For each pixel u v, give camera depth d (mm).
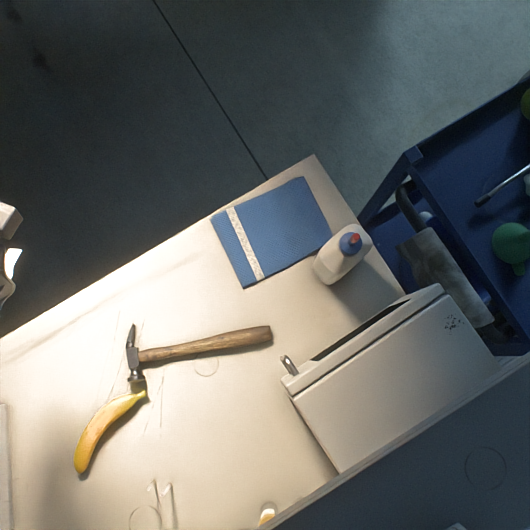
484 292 1653
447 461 479
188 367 1062
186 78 2105
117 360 1064
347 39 2128
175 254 1094
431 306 800
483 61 2115
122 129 2075
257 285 1085
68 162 2056
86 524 1021
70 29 2133
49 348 1067
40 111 2085
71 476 1033
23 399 1053
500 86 2101
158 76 2106
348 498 475
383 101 2092
